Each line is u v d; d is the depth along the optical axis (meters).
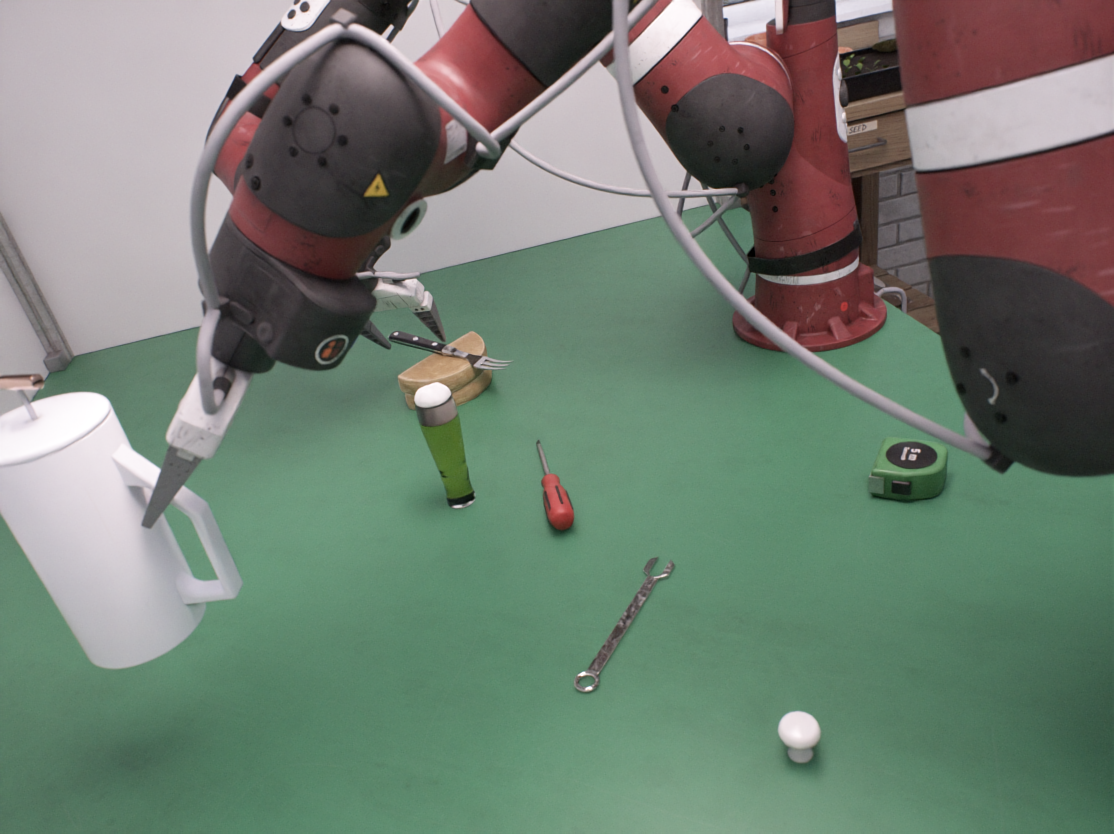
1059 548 0.782
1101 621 0.706
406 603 0.863
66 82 1.396
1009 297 0.412
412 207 0.551
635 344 1.266
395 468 1.083
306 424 1.222
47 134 1.424
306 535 0.991
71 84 1.399
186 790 0.712
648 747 0.673
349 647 0.823
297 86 0.481
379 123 0.480
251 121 0.999
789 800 0.617
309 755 0.721
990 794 0.597
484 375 1.212
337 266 0.527
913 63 0.411
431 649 0.803
